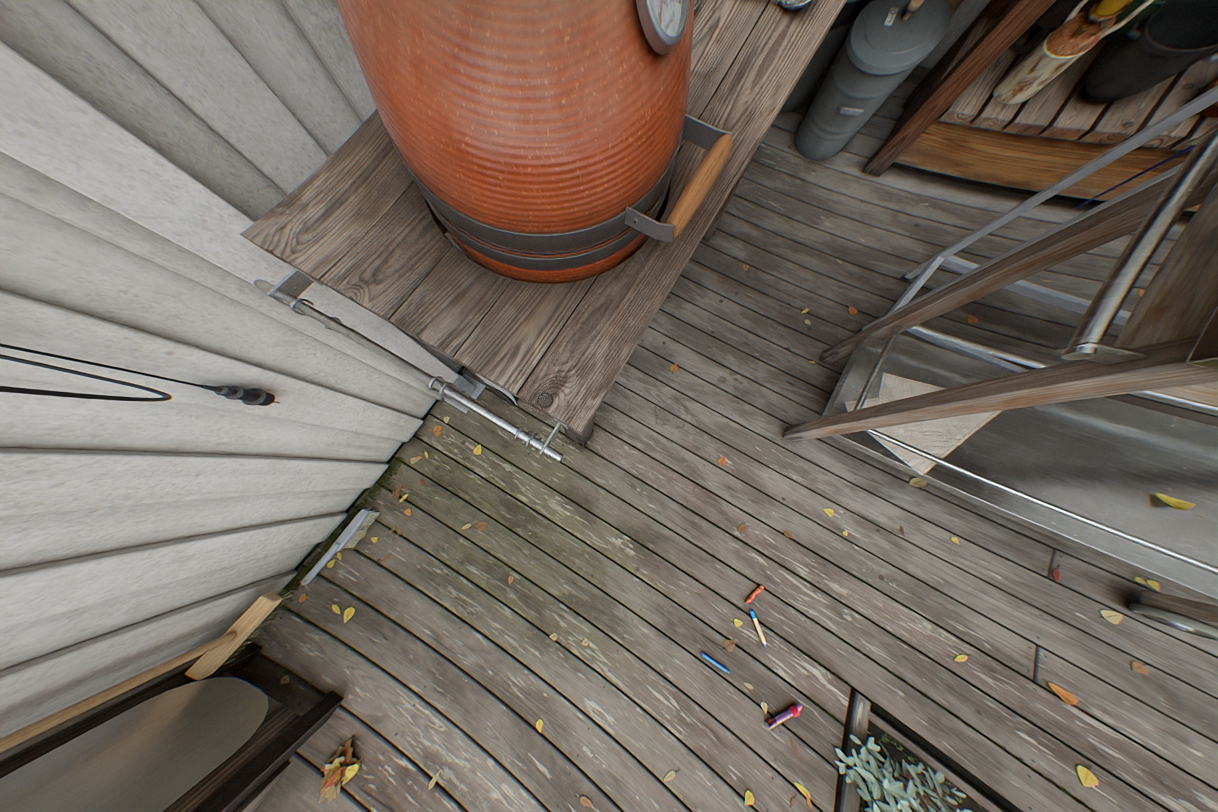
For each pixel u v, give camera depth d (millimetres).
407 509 1227
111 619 824
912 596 1203
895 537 1248
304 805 1045
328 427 920
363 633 1132
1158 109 1409
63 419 591
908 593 1204
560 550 1202
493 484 1268
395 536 1203
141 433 656
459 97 301
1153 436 1122
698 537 1226
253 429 786
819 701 1118
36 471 592
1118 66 1356
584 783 1052
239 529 903
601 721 1083
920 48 1389
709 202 502
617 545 1211
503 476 1267
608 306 454
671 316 1467
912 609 1196
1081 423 1128
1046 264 865
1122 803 1115
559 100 299
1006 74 1482
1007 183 1558
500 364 428
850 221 1603
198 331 631
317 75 610
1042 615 1208
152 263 562
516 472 1272
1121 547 1044
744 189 1648
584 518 1233
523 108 298
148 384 609
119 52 489
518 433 423
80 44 474
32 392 290
